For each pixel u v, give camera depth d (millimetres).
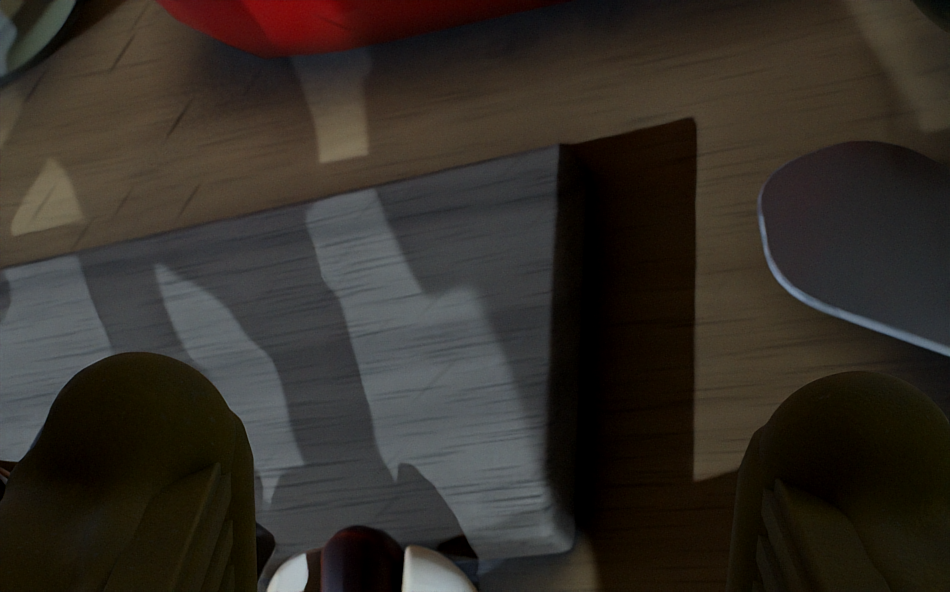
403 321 455
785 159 432
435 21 498
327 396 460
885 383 145
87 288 528
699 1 466
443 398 439
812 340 409
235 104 551
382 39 514
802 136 432
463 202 460
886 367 396
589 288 449
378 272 467
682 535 407
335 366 462
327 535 442
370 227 475
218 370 485
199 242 509
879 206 386
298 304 478
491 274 446
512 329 435
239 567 154
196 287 503
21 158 599
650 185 451
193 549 135
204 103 559
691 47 461
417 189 471
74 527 138
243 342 484
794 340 411
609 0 483
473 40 505
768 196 393
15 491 146
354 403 454
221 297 496
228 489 149
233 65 558
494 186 456
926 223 381
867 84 428
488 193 457
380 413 448
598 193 459
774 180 397
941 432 144
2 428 524
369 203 478
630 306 440
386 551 397
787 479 145
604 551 417
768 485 147
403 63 517
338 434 453
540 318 432
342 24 503
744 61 450
